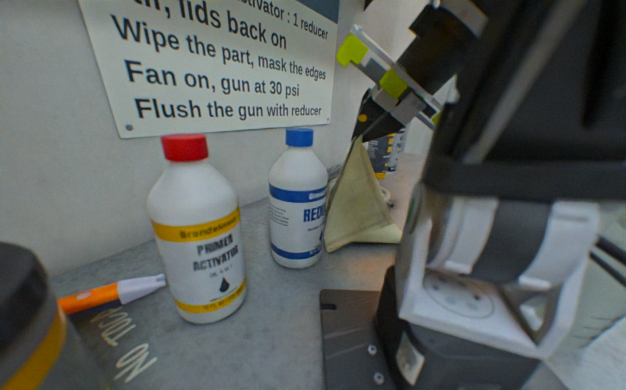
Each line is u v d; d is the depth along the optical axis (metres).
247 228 0.375
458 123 0.086
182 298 0.196
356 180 0.287
